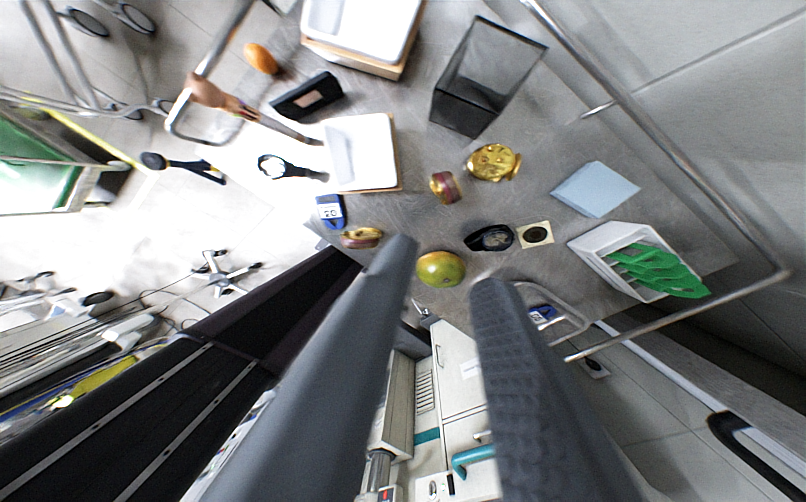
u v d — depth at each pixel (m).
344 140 0.240
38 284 1.622
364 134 0.236
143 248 1.400
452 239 0.298
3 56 1.038
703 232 0.264
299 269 0.665
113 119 1.103
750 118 0.190
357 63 0.210
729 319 0.549
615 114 0.272
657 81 0.213
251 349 0.378
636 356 0.809
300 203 0.298
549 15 0.169
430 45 0.220
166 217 1.295
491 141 0.248
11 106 1.028
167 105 0.985
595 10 0.197
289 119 0.250
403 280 0.052
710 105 0.201
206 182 1.186
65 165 0.998
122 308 1.636
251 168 0.286
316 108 0.248
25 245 1.486
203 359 0.332
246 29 0.908
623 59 0.216
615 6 0.186
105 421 0.234
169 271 1.453
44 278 1.591
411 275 0.055
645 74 0.214
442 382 0.811
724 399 0.223
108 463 0.213
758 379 0.597
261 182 0.292
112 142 1.149
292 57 0.235
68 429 0.220
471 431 0.604
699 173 0.199
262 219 1.240
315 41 0.199
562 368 0.052
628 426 0.680
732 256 0.271
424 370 1.136
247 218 1.246
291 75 0.242
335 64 0.234
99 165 1.048
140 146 1.143
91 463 0.210
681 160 0.198
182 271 1.442
